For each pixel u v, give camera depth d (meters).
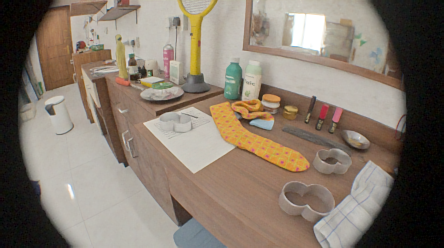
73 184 0.975
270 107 0.443
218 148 0.306
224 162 0.272
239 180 0.236
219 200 0.203
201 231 0.663
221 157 0.283
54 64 2.997
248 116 0.379
